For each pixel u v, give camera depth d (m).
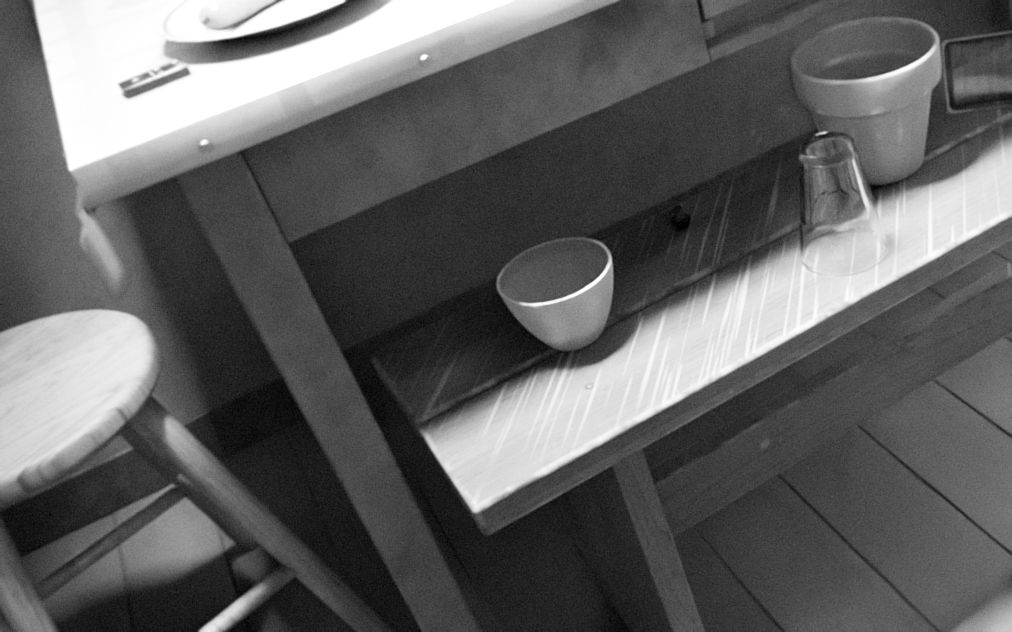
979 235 1.027
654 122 1.835
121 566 1.552
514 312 0.960
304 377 0.933
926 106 1.082
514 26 0.841
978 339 1.288
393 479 1.019
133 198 1.486
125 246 1.506
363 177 0.902
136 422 1.113
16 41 1.346
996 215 1.037
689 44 1.000
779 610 1.272
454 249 1.753
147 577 1.523
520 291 1.008
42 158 1.412
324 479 1.618
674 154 1.881
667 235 1.122
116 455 1.617
